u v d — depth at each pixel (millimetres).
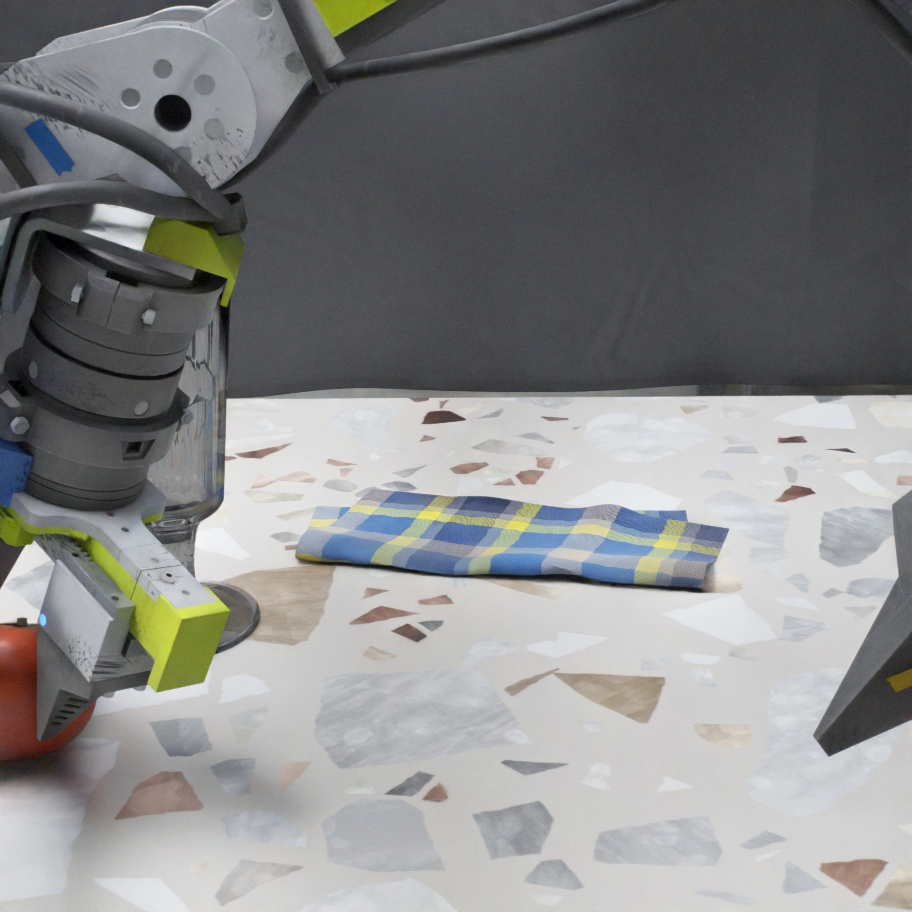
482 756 616
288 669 686
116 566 543
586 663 686
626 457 921
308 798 591
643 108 970
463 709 651
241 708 655
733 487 873
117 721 647
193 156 495
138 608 536
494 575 772
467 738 629
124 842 567
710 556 783
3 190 495
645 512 839
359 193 1003
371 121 985
